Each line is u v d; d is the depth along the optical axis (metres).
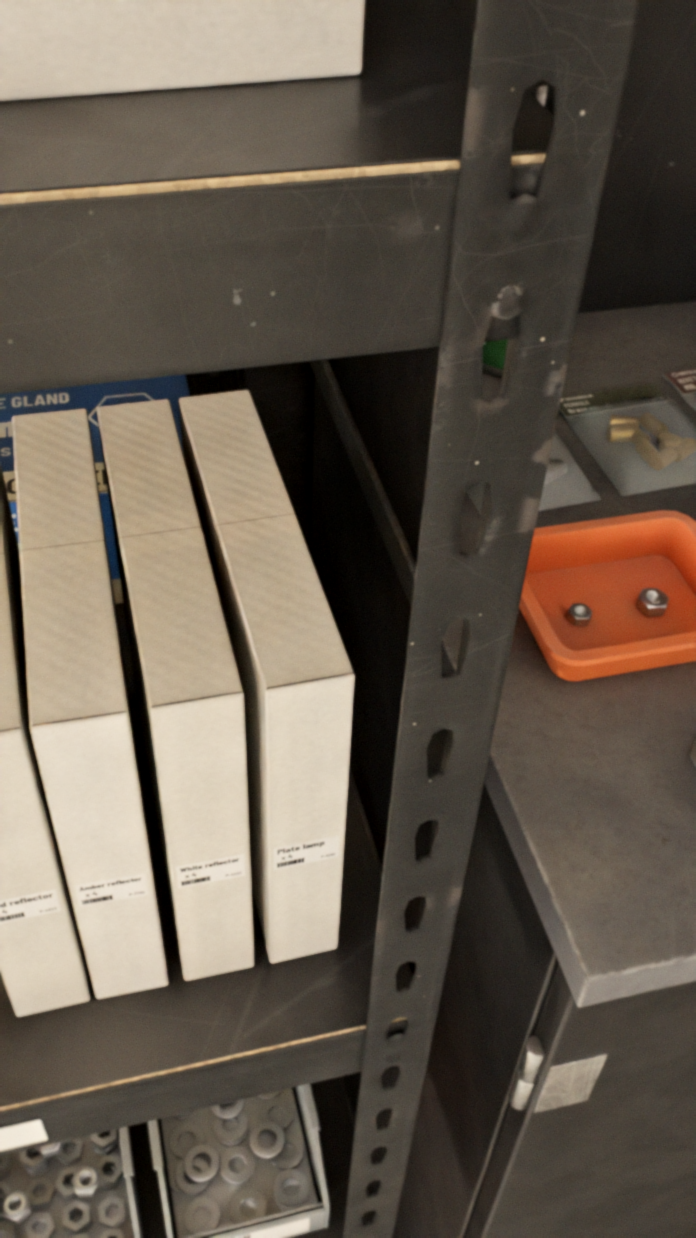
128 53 0.261
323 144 0.251
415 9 0.315
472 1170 0.817
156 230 0.242
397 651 0.802
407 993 0.517
